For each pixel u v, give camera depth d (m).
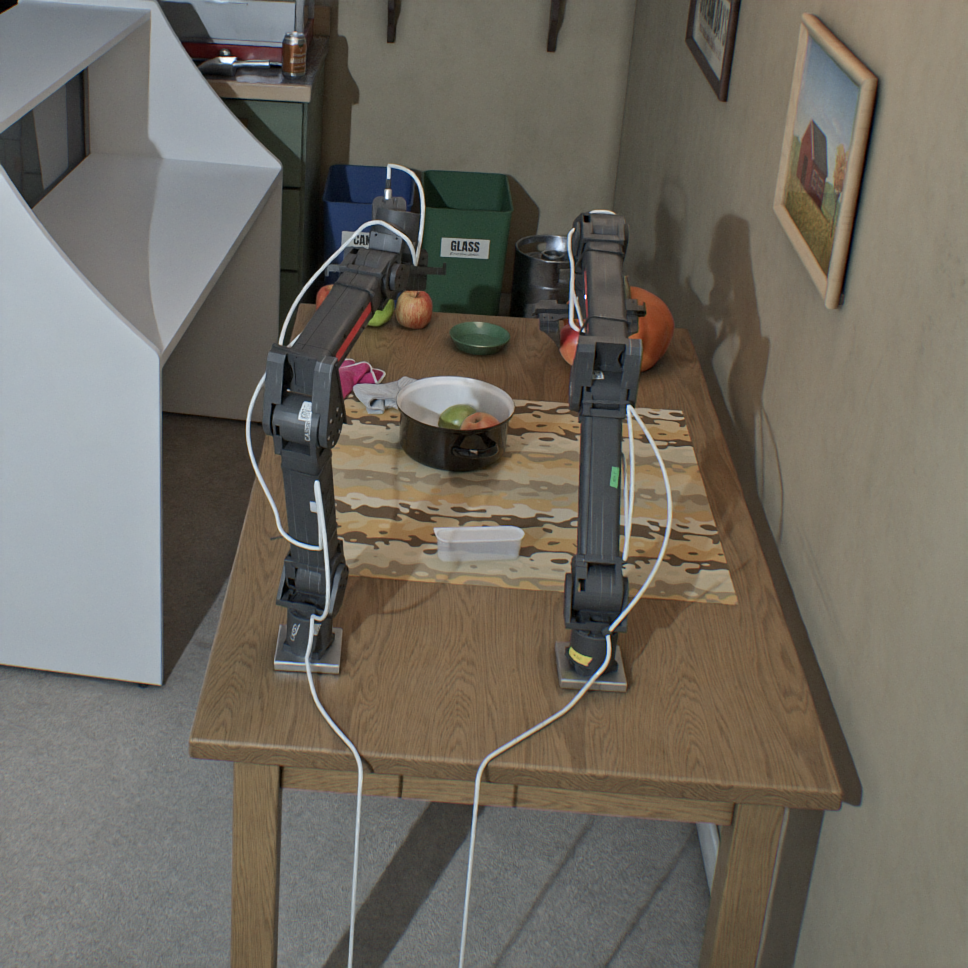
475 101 4.786
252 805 1.986
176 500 3.888
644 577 2.267
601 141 4.805
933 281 1.772
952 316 1.701
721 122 3.137
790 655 2.103
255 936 2.070
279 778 1.973
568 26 4.676
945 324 1.722
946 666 1.650
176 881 2.685
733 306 2.897
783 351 2.478
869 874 1.866
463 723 1.941
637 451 2.632
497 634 2.121
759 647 2.118
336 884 2.694
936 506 1.713
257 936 2.070
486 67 4.743
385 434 2.653
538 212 4.909
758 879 1.971
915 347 1.821
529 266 4.565
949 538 1.666
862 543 1.982
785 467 2.415
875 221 2.016
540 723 1.947
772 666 2.078
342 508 2.417
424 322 3.065
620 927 2.628
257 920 2.059
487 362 2.945
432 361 2.940
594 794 1.957
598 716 1.964
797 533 2.314
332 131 4.857
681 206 3.565
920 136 1.853
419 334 3.055
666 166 3.830
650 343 2.869
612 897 2.691
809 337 2.318
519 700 1.988
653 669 2.061
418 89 4.785
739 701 2.005
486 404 2.653
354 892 1.918
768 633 2.149
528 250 4.960
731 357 2.885
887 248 1.956
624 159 4.668
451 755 1.883
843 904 1.963
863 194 2.080
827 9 2.338
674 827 2.860
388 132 4.845
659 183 3.928
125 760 2.972
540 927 2.620
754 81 2.839
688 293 3.396
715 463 2.605
